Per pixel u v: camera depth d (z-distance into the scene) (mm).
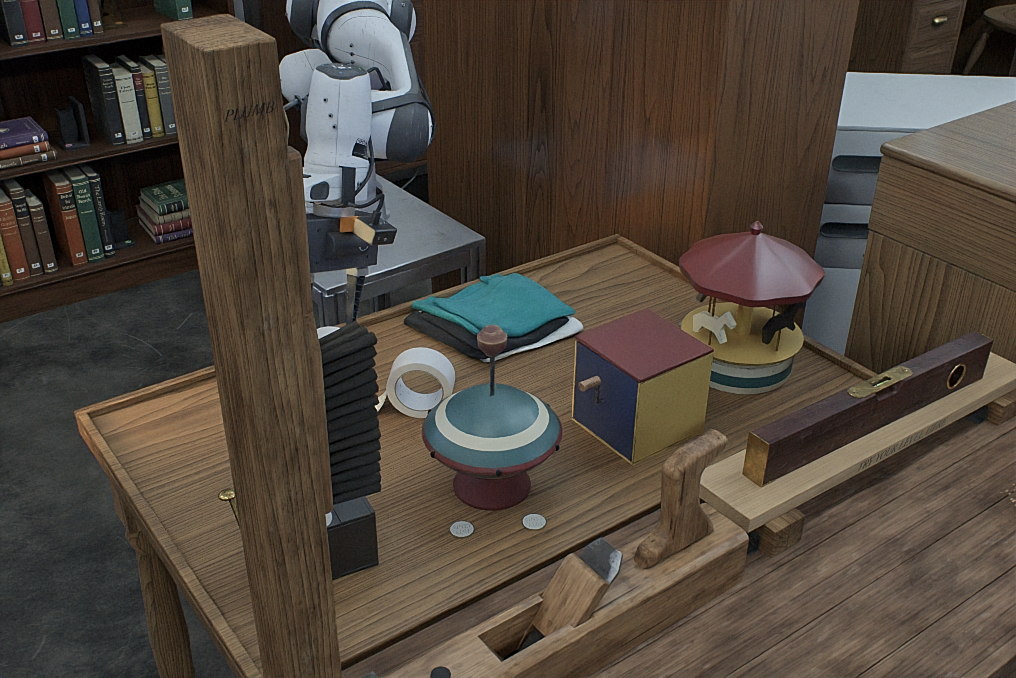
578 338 1429
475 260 2299
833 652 1037
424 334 1701
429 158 2679
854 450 1226
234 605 1194
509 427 1276
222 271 695
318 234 1443
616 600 1003
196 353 3081
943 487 1255
